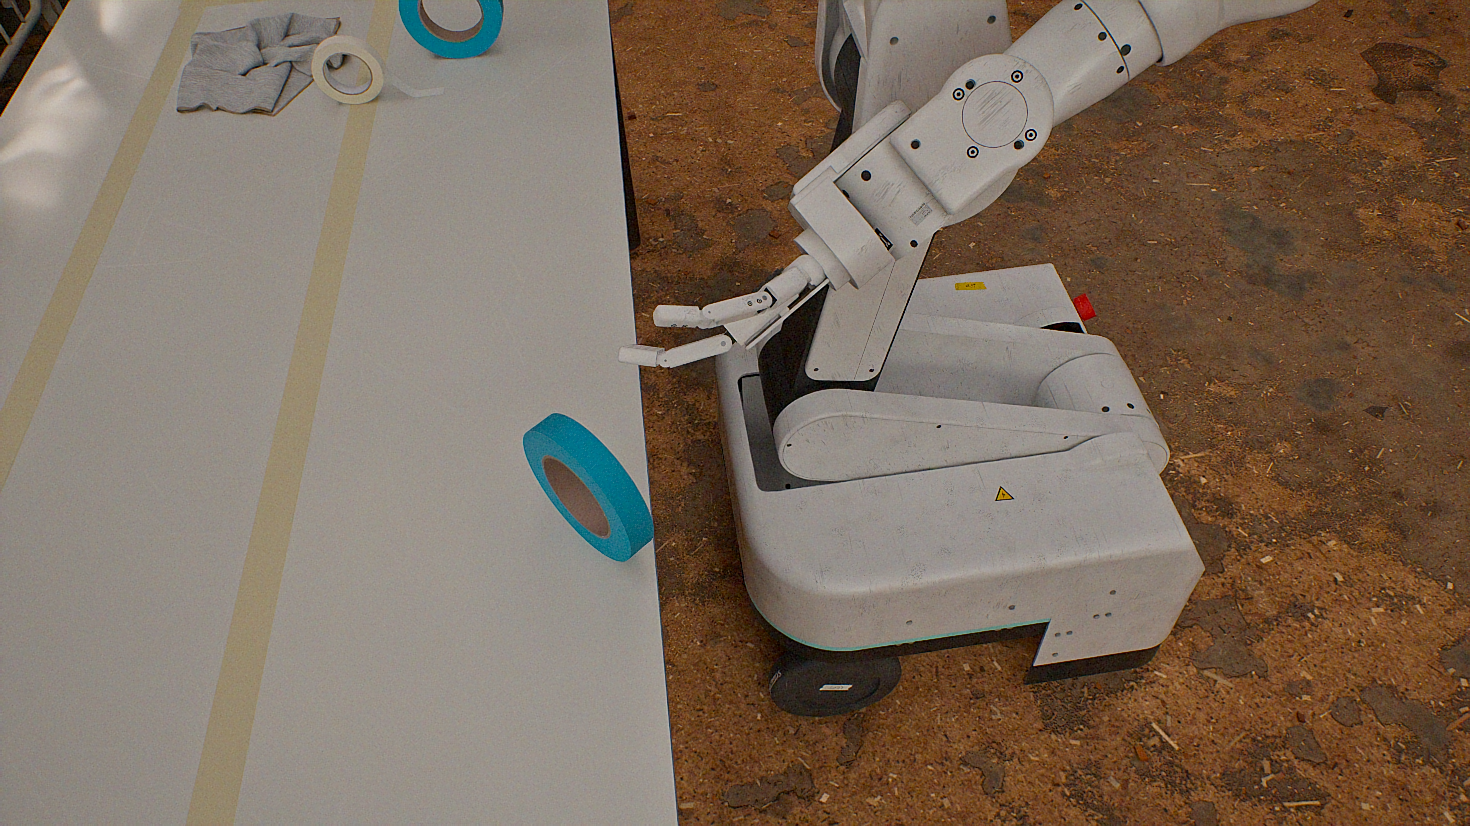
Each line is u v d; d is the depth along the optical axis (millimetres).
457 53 1346
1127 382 1396
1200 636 1553
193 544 872
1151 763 1432
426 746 749
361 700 774
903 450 1273
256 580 846
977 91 717
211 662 799
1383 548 1638
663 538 1704
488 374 985
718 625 1597
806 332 1176
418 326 1031
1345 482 1723
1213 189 2229
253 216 1156
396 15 1433
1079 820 1386
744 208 2246
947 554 1222
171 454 936
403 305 1052
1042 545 1225
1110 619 1342
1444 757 1420
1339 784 1402
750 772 1446
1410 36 2591
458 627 811
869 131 749
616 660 788
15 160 1245
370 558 856
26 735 766
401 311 1046
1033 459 1307
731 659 1559
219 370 1003
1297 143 2323
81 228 1154
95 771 746
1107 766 1432
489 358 999
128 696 783
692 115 2479
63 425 964
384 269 1089
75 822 722
